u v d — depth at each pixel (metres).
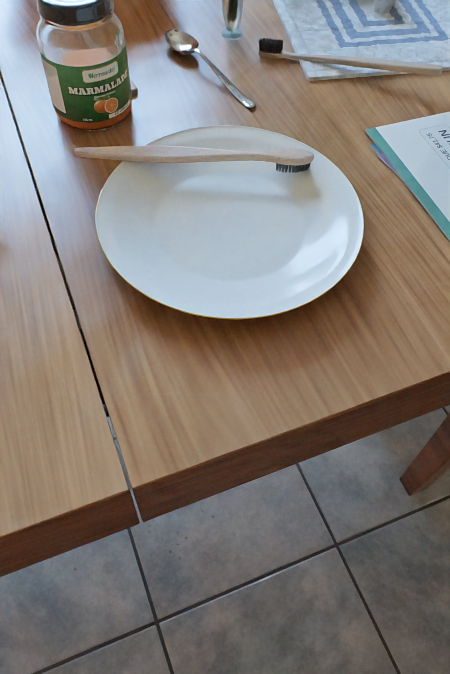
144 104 0.521
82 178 0.464
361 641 0.950
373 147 0.496
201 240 0.421
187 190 0.450
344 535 1.045
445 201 0.457
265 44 0.561
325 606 0.977
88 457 0.332
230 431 0.344
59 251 0.420
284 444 0.362
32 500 0.318
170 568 1.003
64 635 0.940
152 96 0.528
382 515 1.067
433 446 0.944
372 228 0.443
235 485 0.394
